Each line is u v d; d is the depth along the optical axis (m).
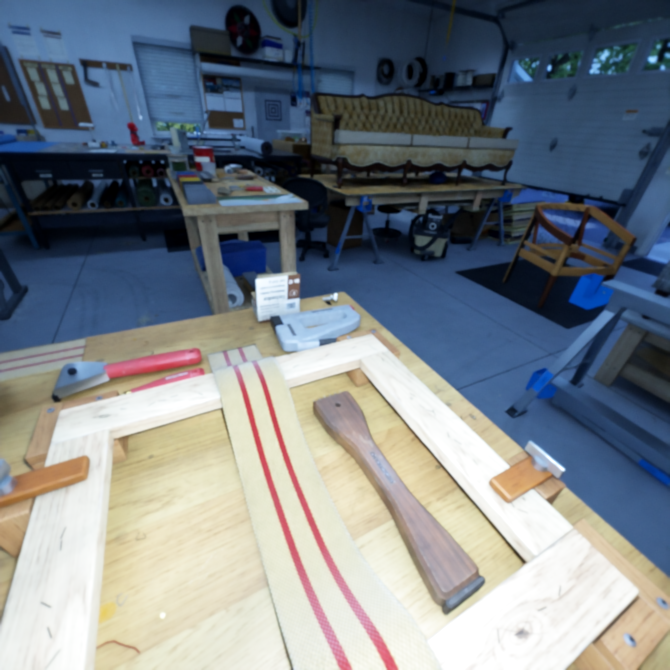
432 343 2.208
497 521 0.314
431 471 0.412
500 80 5.211
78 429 0.368
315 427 0.462
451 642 0.230
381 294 2.818
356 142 2.861
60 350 0.579
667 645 0.280
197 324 0.677
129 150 3.477
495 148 3.513
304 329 0.631
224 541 0.332
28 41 4.090
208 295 2.188
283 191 2.028
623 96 3.896
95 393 0.498
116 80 4.615
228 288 1.993
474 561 0.328
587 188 4.423
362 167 2.992
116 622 0.275
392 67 6.053
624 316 1.710
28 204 3.096
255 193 1.927
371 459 0.392
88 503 0.299
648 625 0.249
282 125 5.813
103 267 3.020
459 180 3.545
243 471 0.390
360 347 0.531
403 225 4.874
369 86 6.167
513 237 4.245
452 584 0.288
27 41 4.086
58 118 4.543
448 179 4.019
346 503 0.372
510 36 4.756
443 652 0.225
